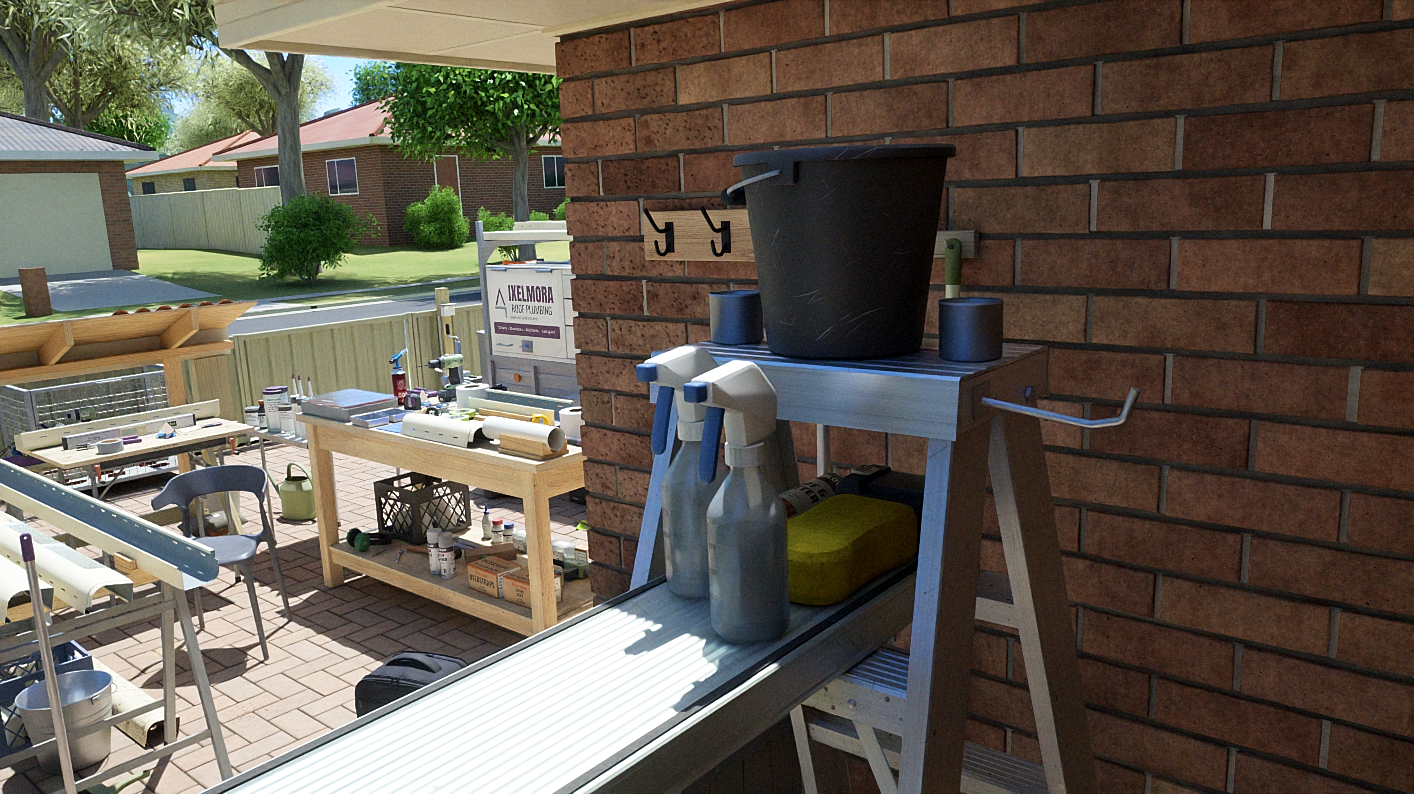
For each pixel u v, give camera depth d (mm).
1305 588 1457
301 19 1966
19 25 37037
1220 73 1413
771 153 962
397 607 4816
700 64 1996
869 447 1896
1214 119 1427
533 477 3888
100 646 4515
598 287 2290
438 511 5169
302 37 2231
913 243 982
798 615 964
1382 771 1434
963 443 927
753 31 1900
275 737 3667
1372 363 1364
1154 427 1554
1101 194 1544
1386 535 1379
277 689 4036
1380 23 1293
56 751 3446
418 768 727
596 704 809
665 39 2044
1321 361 1403
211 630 4634
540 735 765
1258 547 1489
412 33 2236
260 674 4172
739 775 1927
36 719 3403
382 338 9152
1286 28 1353
